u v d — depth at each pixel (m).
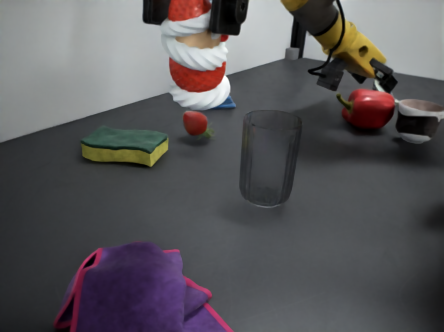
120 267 0.272
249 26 1.056
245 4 0.230
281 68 1.153
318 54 1.317
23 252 0.340
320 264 0.346
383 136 0.659
